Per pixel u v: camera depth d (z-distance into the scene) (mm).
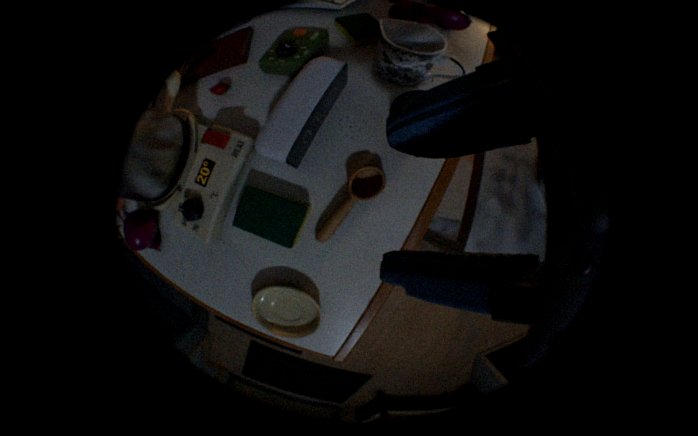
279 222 258
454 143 84
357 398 1282
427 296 59
